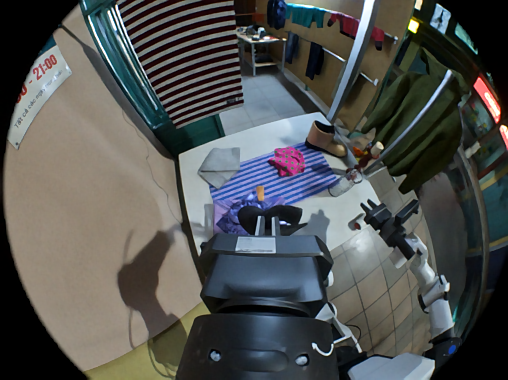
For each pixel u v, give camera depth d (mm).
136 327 163
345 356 241
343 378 121
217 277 87
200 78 389
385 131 714
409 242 288
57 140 98
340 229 642
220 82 435
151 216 486
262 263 101
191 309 436
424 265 231
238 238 124
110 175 308
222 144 839
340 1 552
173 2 123
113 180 319
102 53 180
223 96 495
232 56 359
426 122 408
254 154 806
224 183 735
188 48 278
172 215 669
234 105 555
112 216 279
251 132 867
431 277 199
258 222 174
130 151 442
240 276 89
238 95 516
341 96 708
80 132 180
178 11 157
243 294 72
